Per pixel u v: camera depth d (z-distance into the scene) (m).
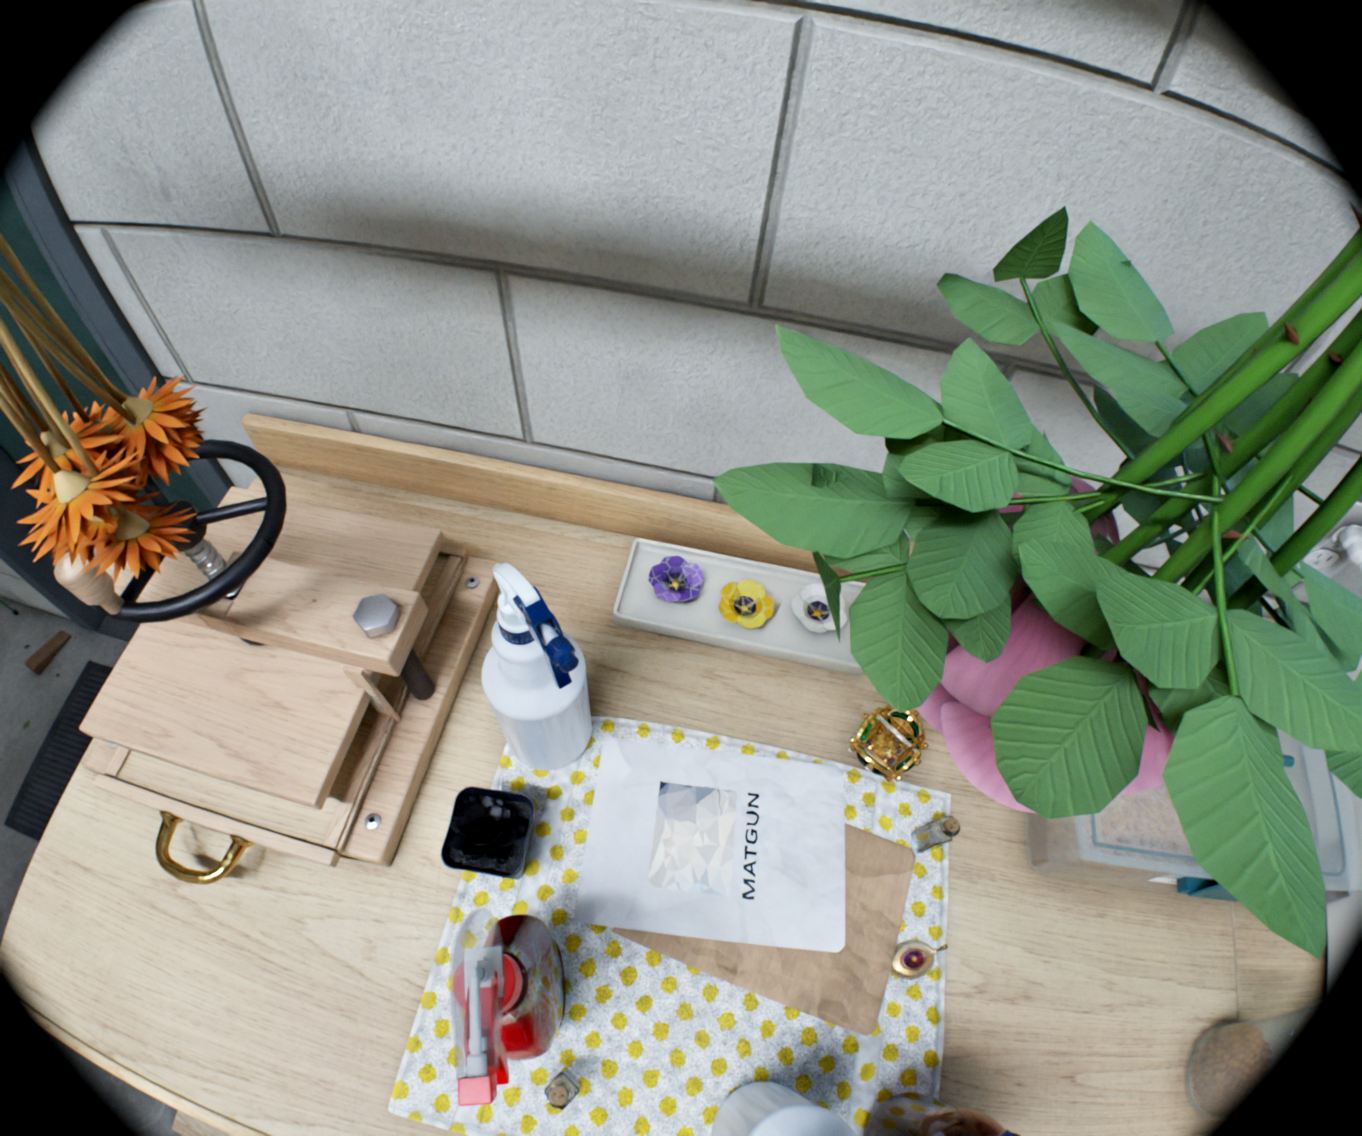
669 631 0.676
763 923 0.541
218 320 0.620
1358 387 0.097
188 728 0.502
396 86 0.411
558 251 0.497
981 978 0.529
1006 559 0.141
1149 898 0.567
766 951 0.531
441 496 0.762
